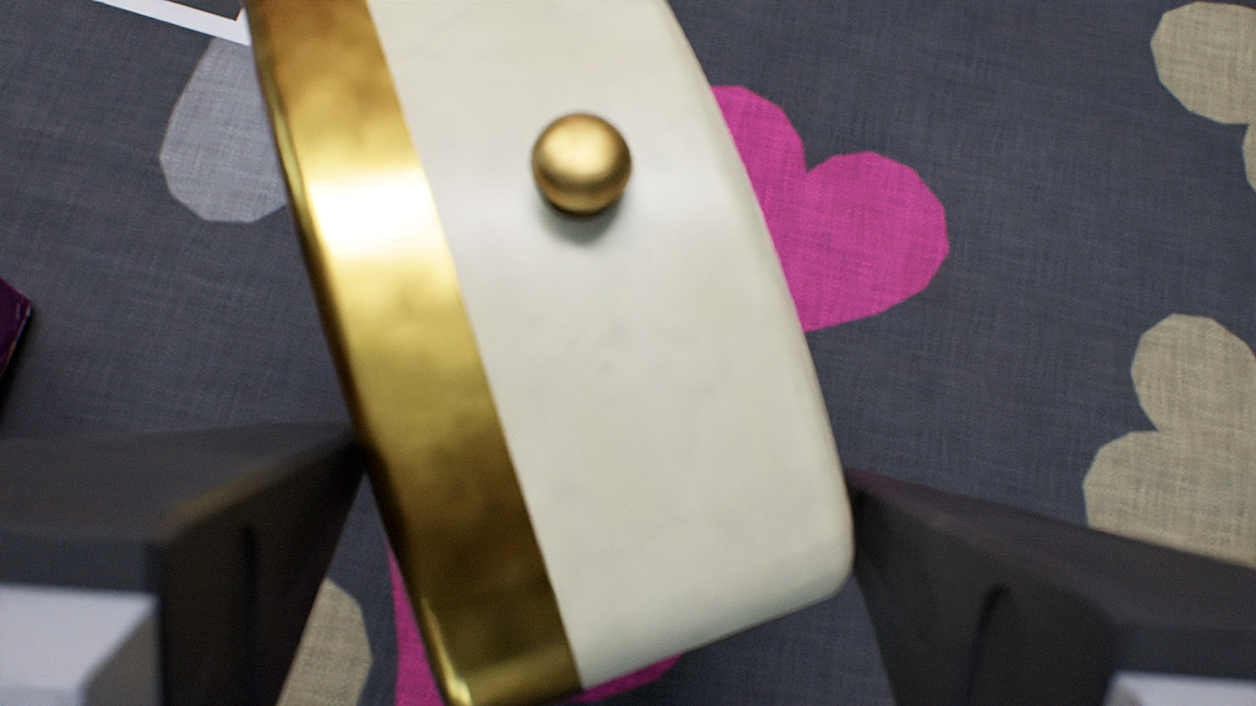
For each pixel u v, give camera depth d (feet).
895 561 0.308
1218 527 0.696
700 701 0.620
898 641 0.292
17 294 0.618
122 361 0.640
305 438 0.293
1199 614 0.188
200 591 0.188
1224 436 0.718
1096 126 0.785
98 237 0.662
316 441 0.289
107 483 0.192
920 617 0.284
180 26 0.716
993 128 0.773
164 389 0.638
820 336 0.704
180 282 0.660
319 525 0.295
